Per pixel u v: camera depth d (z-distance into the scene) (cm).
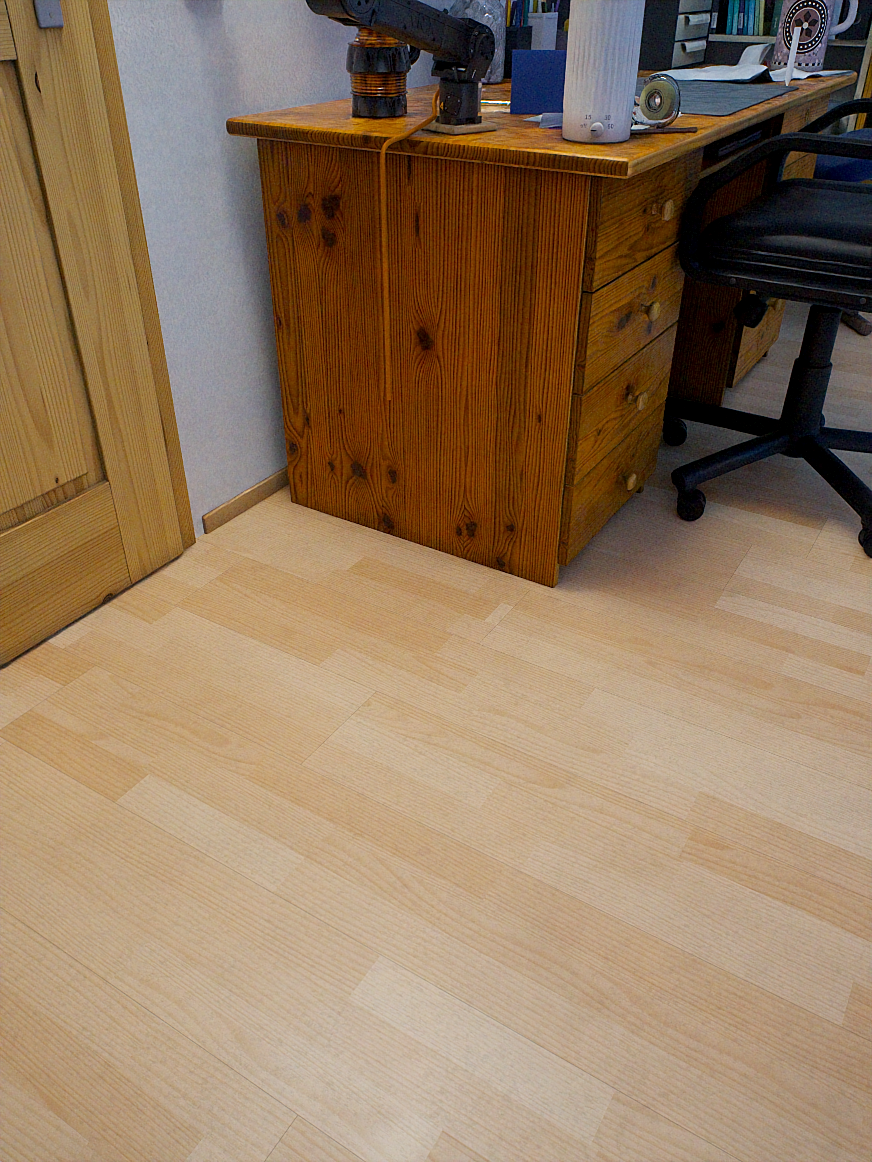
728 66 228.4
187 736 138.7
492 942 109.6
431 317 157.9
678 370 245.1
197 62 152.6
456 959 107.7
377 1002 103.2
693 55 241.7
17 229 131.3
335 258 162.7
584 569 177.7
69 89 131.4
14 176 128.6
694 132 145.5
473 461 167.8
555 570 169.8
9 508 143.9
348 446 182.5
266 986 104.7
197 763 134.0
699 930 111.0
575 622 163.3
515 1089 95.2
